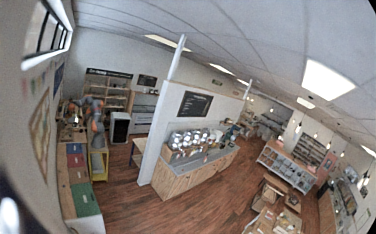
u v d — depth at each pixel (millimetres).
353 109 670
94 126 1957
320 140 4558
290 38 661
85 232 1006
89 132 2381
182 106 2411
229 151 3638
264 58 1438
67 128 2170
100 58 3375
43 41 805
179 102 2337
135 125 4417
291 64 1098
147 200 2420
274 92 4287
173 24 1499
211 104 2995
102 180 2436
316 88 1168
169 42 2832
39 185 502
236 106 3949
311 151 4802
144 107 4844
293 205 2794
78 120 2523
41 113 800
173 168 2324
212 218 2362
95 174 2340
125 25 2061
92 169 2313
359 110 534
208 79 6858
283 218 1550
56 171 1292
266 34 827
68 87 3089
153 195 2593
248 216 2508
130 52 3882
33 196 347
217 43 1737
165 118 2299
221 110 3422
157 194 2654
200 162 2762
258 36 941
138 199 2367
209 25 1179
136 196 2419
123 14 1417
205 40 1810
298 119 5656
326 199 2416
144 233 1707
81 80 3283
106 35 3149
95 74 3185
